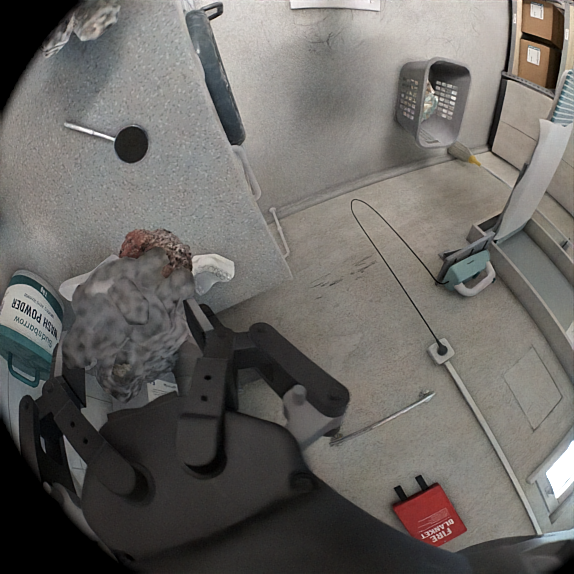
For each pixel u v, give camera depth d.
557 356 0.636
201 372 0.062
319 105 0.947
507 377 0.660
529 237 1.009
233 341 0.088
